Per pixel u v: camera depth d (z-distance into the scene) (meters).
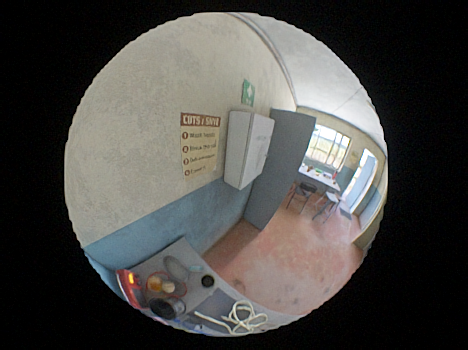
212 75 0.297
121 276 0.147
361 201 1.256
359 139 1.071
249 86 0.475
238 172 0.576
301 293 0.503
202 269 0.387
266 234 1.445
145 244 0.362
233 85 0.397
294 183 2.900
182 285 0.311
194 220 0.624
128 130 0.194
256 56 0.379
